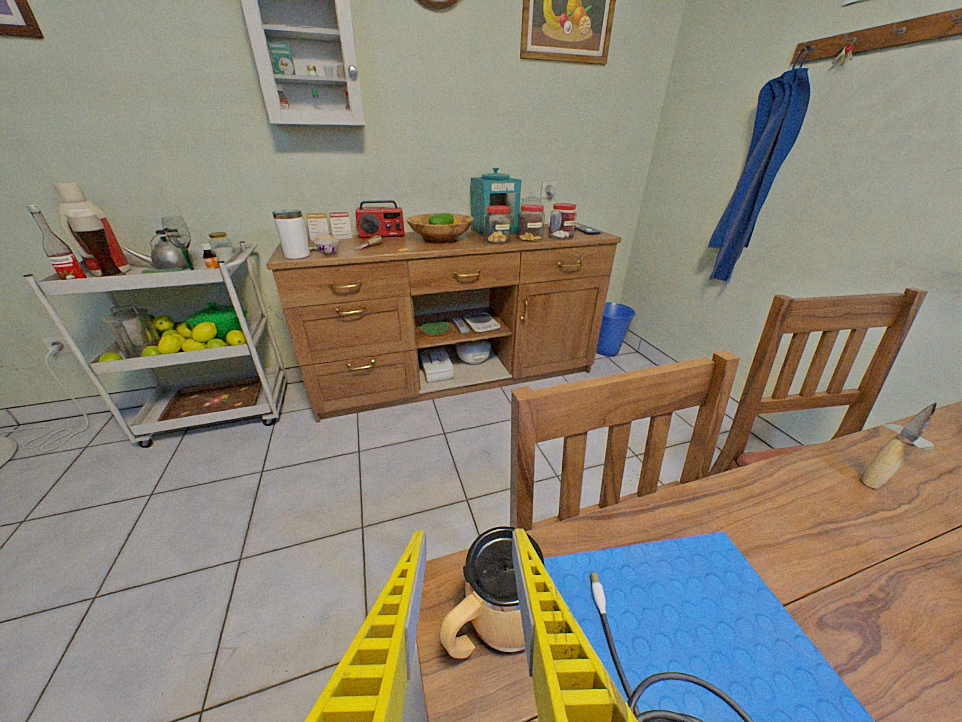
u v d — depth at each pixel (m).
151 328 1.545
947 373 1.135
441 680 0.367
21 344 1.641
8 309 1.566
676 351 2.152
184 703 0.912
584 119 1.902
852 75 1.242
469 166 1.845
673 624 0.407
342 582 1.165
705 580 0.449
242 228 1.680
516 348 1.952
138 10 1.274
